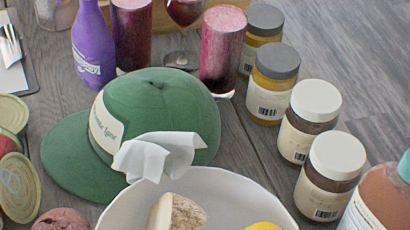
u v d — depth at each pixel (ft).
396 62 6.975
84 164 2.468
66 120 2.688
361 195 1.998
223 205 2.313
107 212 2.057
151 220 2.169
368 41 7.210
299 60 2.582
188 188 2.291
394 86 6.675
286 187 2.569
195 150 2.481
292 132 2.459
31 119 2.716
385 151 5.975
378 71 6.833
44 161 2.465
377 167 1.954
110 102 2.389
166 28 3.203
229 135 2.751
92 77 2.793
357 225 2.072
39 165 2.538
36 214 2.349
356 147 2.219
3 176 2.216
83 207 2.409
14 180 2.291
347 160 2.171
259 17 2.774
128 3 2.630
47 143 2.543
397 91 6.621
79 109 2.785
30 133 2.658
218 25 2.574
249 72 2.931
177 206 1.987
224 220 2.304
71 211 2.202
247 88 2.983
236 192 2.266
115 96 2.388
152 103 2.383
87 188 2.417
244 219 2.287
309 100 2.375
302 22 7.363
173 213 1.966
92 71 2.760
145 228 2.245
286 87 2.608
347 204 2.354
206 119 2.507
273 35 2.761
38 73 2.931
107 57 2.712
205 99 2.547
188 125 2.431
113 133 2.377
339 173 2.134
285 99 2.659
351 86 6.613
